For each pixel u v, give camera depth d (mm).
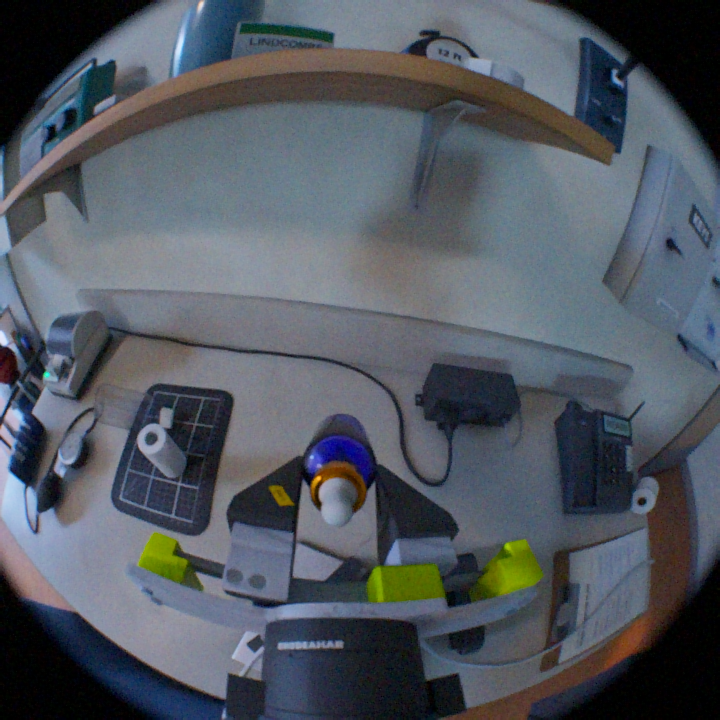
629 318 383
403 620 63
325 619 58
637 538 262
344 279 422
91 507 251
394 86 123
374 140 272
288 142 277
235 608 62
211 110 231
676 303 250
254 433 399
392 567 78
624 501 305
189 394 424
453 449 415
